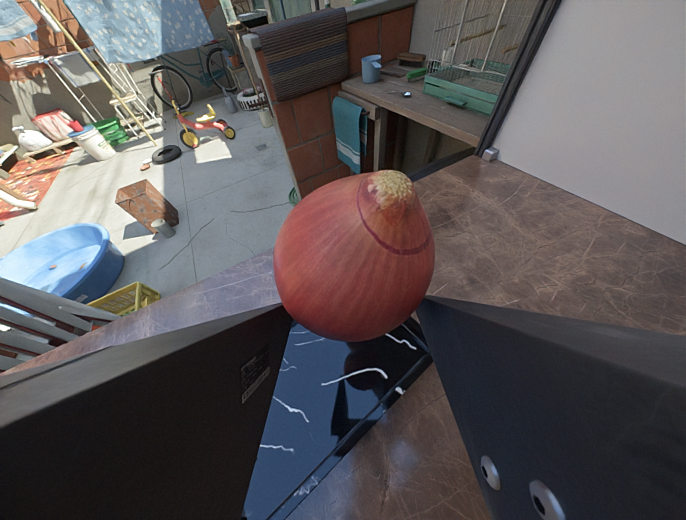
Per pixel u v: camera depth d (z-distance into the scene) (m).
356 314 0.064
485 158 0.422
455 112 0.637
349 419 0.198
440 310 0.074
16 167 3.285
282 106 0.938
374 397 0.205
